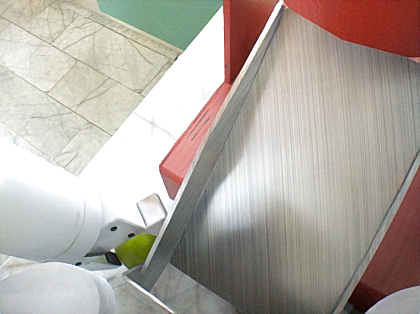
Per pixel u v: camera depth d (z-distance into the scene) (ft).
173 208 1.334
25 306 0.904
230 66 1.812
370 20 0.937
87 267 1.588
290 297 1.292
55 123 5.569
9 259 1.897
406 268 1.354
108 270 1.817
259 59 1.397
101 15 6.522
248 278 1.356
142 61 5.929
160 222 1.494
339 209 1.265
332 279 1.246
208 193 1.447
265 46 1.396
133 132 2.188
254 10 1.789
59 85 5.903
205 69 2.339
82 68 6.011
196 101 2.237
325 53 1.336
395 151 1.217
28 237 1.032
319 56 1.343
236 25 1.708
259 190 1.377
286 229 1.326
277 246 1.331
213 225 1.427
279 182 1.353
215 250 1.414
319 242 1.278
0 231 0.956
